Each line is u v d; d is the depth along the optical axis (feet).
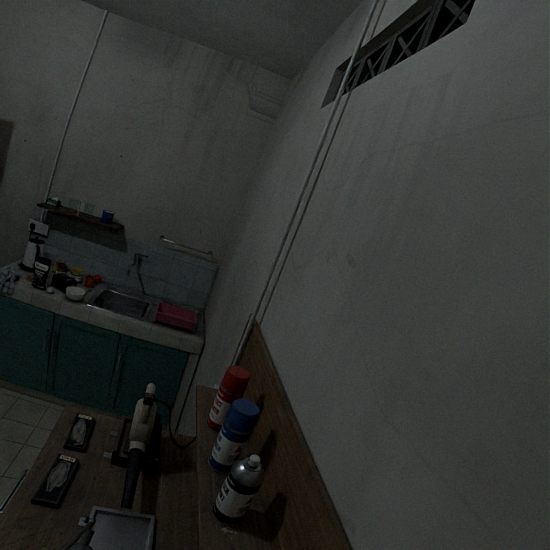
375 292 1.823
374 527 1.173
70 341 6.524
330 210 2.809
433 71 1.790
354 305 1.994
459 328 1.179
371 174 2.273
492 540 0.759
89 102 6.879
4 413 5.924
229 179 8.135
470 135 1.372
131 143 7.397
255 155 8.086
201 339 7.264
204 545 1.607
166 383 7.248
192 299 8.794
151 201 7.902
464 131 1.419
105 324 6.573
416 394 1.279
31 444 5.557
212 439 2.606
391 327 1.593
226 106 7.593
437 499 0.969
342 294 2.179
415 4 2.287
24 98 6.499
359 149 2.590
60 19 6.181
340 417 1.737
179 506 3.155
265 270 4.241
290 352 2.689
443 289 1.328
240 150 7.979
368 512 1.244
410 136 1.895
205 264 8.600
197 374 6.996
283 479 1.942
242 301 4.948
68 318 6.361
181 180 7.908
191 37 6.707
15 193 7.073
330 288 2.373
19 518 2.354
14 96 6.436
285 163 5.116
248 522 1.879
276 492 1.959
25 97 6.498
